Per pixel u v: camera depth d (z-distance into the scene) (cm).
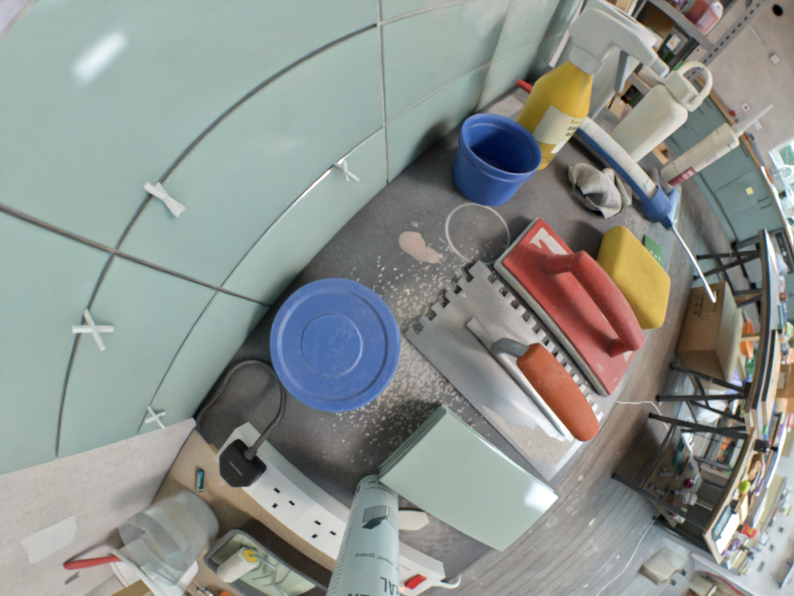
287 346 21.7
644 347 115.5
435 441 22.9
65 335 6.3
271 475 23.2
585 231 29.2
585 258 20.6
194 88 6.0
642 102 18.8
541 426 26.2
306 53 8.6
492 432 26.5
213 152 9.5
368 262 28.8
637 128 22.4
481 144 27.7
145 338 12.8
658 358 114.3
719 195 109.2
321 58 9.5
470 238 29.0
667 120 16.6
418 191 29.8
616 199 26.3
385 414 26.9
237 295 21.9
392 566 12.4
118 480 16.0
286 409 27.0
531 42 21.4
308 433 26.7
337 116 14.4
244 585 22.5
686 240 124.4
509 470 22.4
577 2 14.8
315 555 27.1
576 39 11.1
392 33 10.5
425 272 28.6
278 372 21.3
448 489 22.3
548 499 21.7
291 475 24.2
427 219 29.3
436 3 9.4
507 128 23.8
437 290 28.4
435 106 22.2
